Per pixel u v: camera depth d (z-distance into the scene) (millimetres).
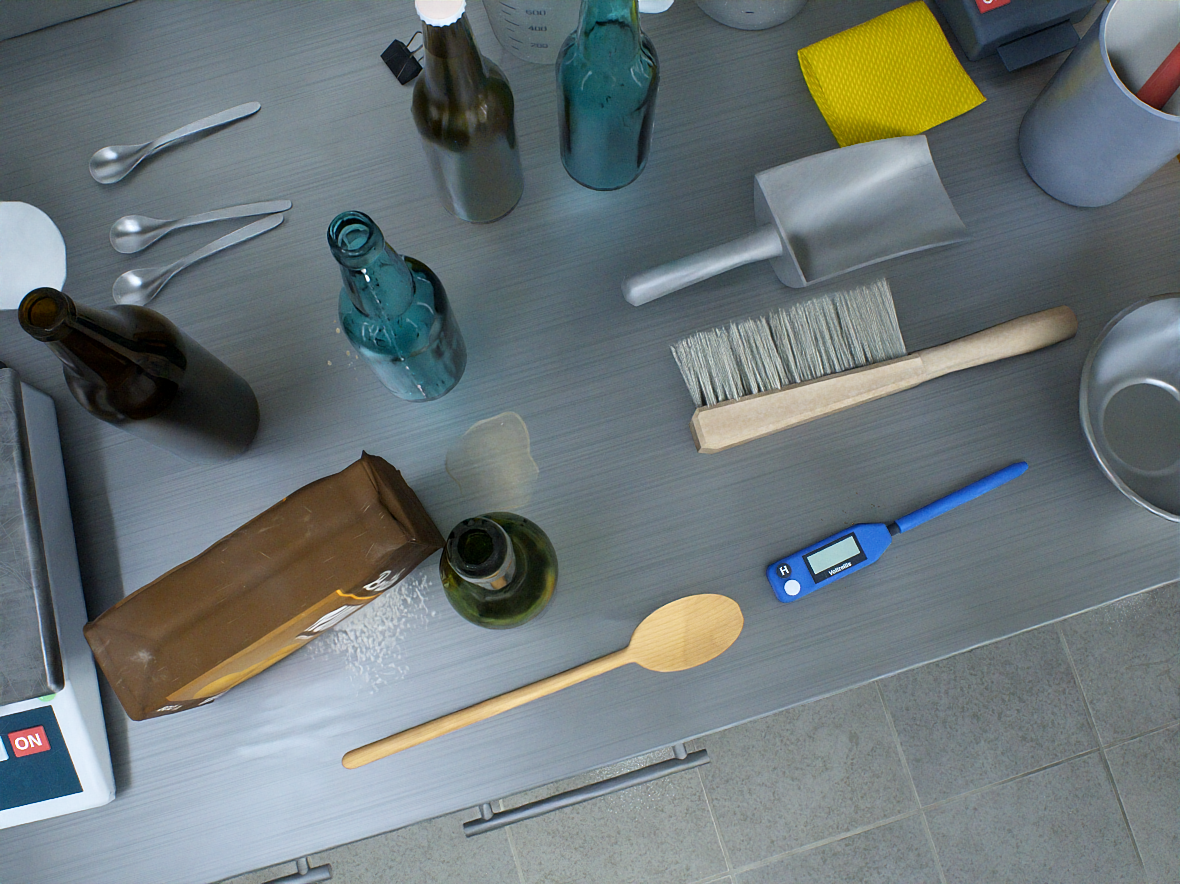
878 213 826
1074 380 804
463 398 802
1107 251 823
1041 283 818
